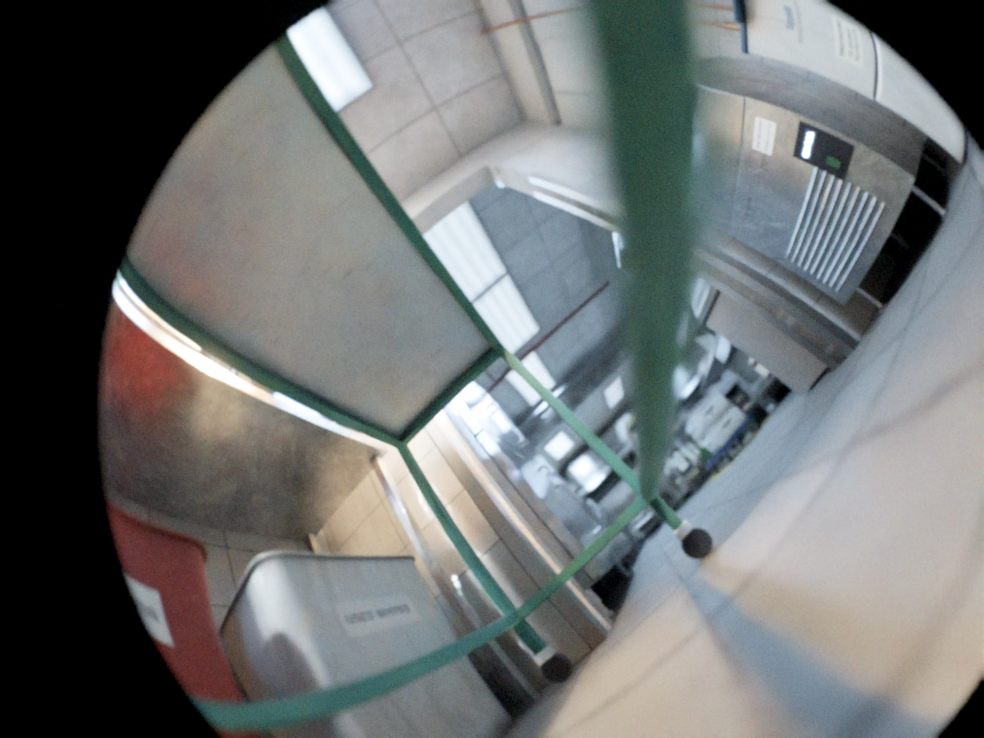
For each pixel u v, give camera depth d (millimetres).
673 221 70
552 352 5289
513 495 1248
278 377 519
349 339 612
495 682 721
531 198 3042
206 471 477
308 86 203
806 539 279
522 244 3414
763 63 648
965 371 148
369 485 1038
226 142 165
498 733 435
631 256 89
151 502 319
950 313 218
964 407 133
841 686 91
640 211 71
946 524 100
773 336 1245
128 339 166
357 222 465
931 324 272
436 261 620
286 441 650
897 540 139
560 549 1135
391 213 481
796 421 1003
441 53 1158
